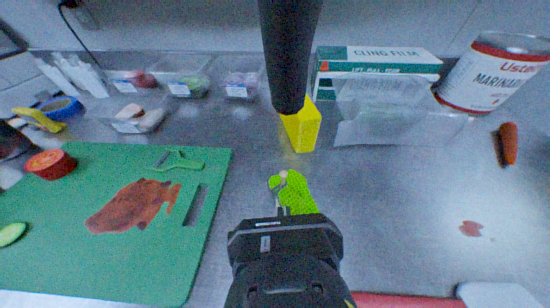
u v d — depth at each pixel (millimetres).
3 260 268
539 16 489
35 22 647
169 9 571
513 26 511
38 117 451
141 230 294
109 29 637
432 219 311
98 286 244
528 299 230
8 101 528
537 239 286
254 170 391
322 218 174
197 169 368
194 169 370
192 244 279
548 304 233
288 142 450
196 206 336
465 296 231
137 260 265
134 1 565
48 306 240
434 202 333
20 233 290
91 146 435
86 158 408
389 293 243
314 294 82
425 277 255
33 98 579
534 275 254
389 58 481
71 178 370
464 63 473
